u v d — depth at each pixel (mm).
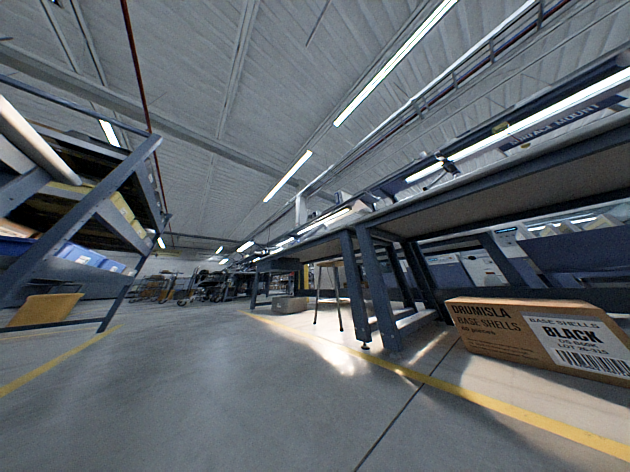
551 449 266
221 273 3513
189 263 9744
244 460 269
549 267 1021
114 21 1887
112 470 263
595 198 713
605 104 1668
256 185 5055
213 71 2358
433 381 455
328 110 2939
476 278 2669
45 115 2840
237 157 3123
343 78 2491
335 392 427
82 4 1761
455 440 287
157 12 1838
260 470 254
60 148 704
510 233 2461
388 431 310
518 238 1355
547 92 769
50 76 1855
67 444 311
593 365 434
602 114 3223
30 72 1814
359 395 412
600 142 398
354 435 305
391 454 269
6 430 350
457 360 567
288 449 284
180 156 3798
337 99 2785
